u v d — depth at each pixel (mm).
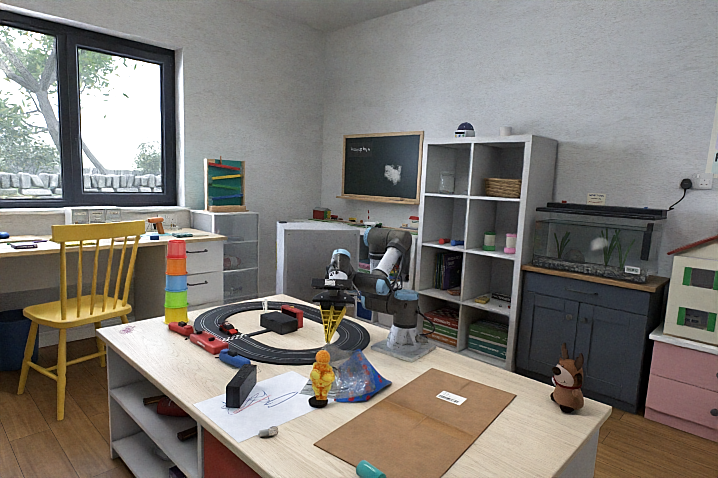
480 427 1150
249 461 998
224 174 3489
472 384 1396
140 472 1633
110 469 1758
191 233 3198
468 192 2897
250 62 3760
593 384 2471
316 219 4232
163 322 1850
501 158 3153
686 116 2404
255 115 3858
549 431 1151
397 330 1629
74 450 1866
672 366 2207
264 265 4121
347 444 1053
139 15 3102
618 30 2596
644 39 2511
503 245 3189
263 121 3922
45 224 2861
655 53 2480
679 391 2194
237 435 1076
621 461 1946
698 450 2051
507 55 3069
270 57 3892
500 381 1433
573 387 1250
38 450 1856
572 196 2840
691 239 2427
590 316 2457
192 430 1480
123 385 1814
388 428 1129
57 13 2766
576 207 2628
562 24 2807
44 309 2261
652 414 2304
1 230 2703
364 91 4006
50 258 2860
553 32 2848
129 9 3053
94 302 2415
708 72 2325
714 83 2312
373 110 3948
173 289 1824
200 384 1329
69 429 2015
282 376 1404
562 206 2683
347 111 4171
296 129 4188
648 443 2093
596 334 2449
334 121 4302
